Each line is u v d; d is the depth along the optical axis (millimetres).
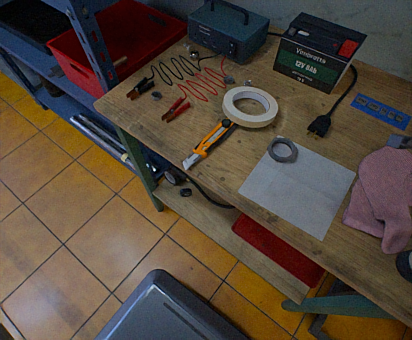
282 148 509
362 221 419
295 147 492
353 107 560
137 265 1121
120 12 953
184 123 544
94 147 1425
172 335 768
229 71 620
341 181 472
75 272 1106
